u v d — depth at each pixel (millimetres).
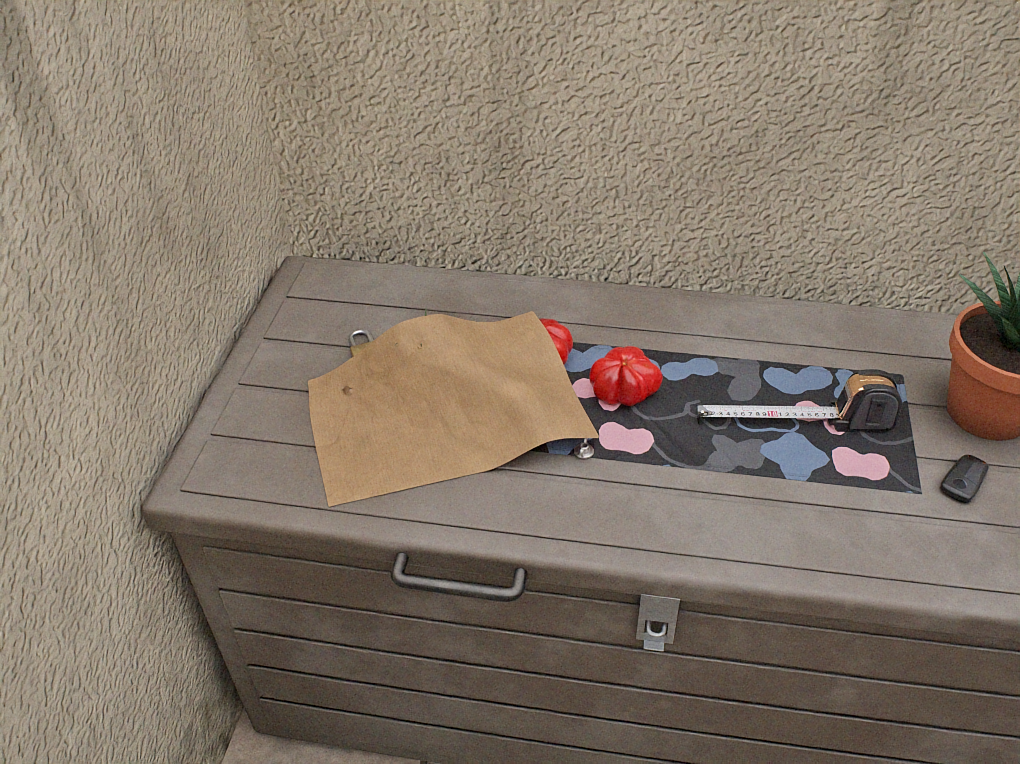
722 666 1225
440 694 1401
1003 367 1177
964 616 1066
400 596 1245
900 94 1307
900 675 1175
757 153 1403
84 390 1098
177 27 1212
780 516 1166
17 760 1033
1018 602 1071
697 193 1463
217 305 1411
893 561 1113
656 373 1290
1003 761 1263
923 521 1158
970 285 1203
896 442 1247
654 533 1153
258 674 1448
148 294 1216
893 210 1423
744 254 1519
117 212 1127
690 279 1568
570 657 1270
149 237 1204
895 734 1262
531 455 1248
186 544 1262
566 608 1200
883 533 1143
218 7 1313
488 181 1513
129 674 1261
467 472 1228
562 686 1320
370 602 1267
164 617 1344
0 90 904
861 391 1218
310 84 1455
